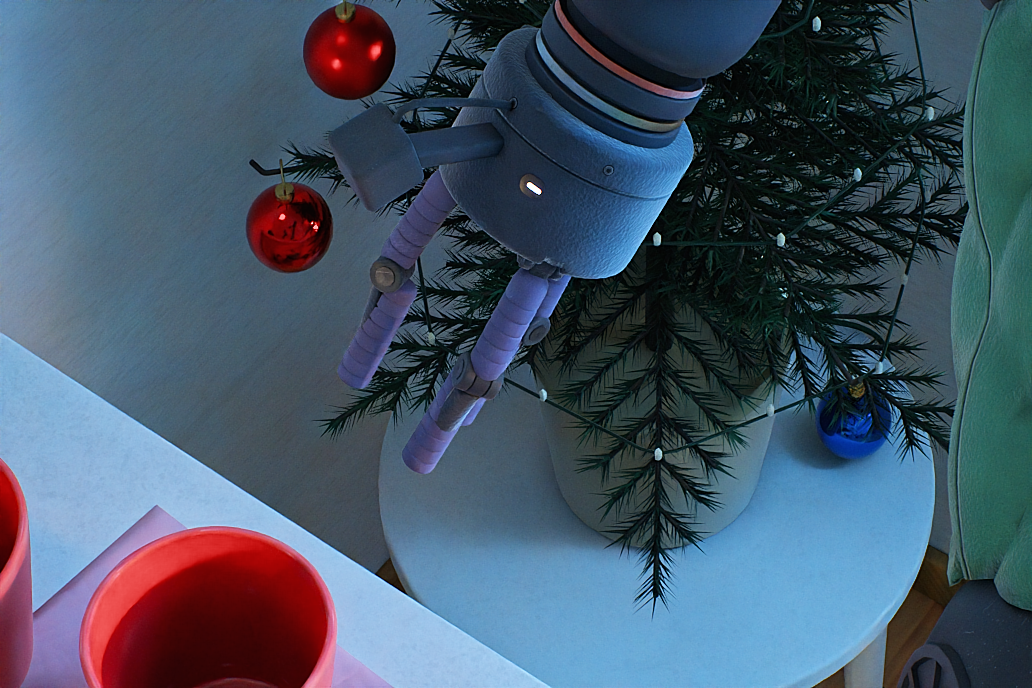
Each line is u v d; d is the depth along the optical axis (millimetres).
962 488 549
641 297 1595
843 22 1275
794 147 1364
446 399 982
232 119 1618
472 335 1455
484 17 1370
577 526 1632
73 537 1231
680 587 1599
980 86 556
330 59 1349
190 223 1630
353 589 1206
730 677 1555
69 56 1451
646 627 1581
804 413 1684
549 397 1539
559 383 1553
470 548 1624
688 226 1336
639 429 1411
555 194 929
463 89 1419
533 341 1026
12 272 1497
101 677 1078
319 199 1439
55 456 1263
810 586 1596
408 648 1184
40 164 1473
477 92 949
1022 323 537
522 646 1575
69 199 1512
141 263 1604
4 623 1117
